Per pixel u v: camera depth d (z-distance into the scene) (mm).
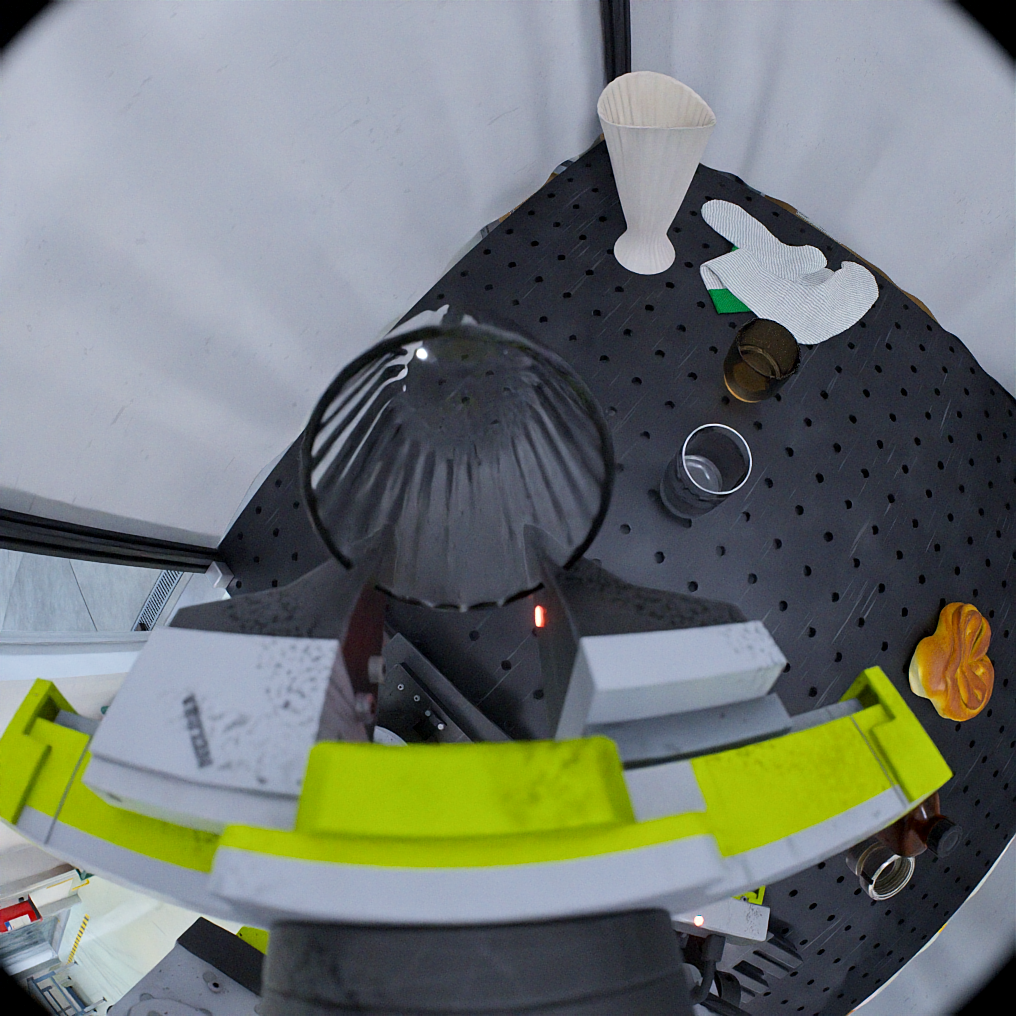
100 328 273
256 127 265
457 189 508
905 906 291
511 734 464
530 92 435
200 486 509
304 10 196
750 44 313
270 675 60
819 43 247
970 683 313
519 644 482
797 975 306
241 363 449
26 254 175
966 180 244
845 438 447
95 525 386
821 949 316
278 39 206
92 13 81
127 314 292
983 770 311
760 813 52
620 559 478
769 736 66
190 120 216
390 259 502
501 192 558
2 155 109
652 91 333
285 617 74
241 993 89
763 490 459
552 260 567
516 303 575
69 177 168
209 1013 71
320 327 501
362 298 528
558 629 89
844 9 182
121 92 151
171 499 475
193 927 107
